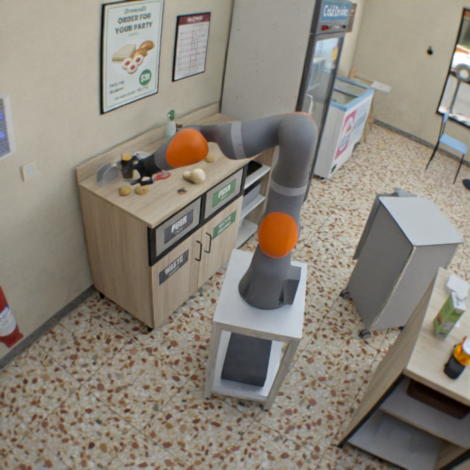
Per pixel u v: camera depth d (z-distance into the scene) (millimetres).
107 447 1829
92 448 1805
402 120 5427
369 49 5114
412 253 2086
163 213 1903
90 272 2512
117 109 2072
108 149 2166
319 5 2110
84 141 1973
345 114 3561
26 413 1867
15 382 2001
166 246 2076
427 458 1788
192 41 2286
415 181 4476
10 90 1411
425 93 4993
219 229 2537
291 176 1366
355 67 4891
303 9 2181
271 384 2120
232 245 2849
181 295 2484
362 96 3891
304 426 2080
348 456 1937
